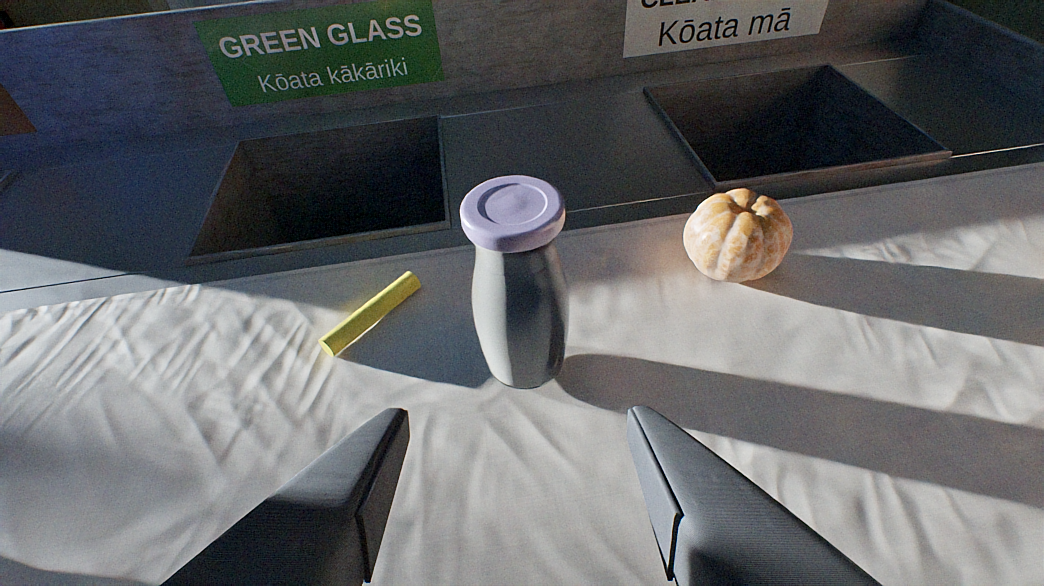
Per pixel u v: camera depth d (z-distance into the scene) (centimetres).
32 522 29.1
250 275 42.6
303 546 8.8
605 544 26.4
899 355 33.2
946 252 39.2
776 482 28.1
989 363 32.3
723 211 35.4
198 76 57.3
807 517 26.7
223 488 29.8
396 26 56.6
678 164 49.8
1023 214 41.6
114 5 161.1
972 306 35.5
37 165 57.5
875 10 63.1
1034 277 37.0
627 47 61.8
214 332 38.3
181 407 33.8
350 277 41.5
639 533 26.7
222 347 37.2
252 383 34.8
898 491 27.3
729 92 61.8
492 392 33.2
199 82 57.7
